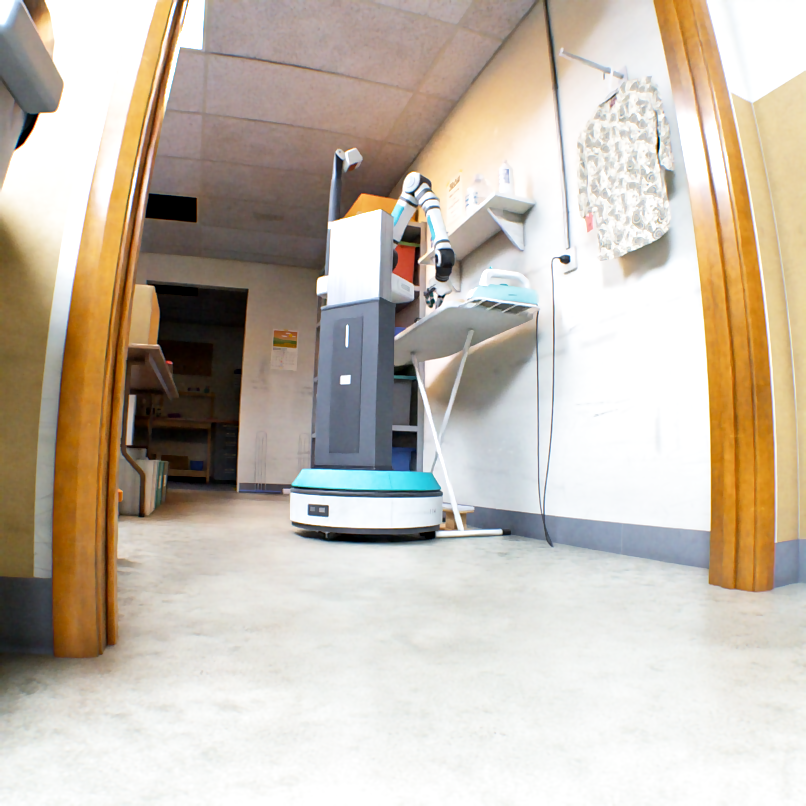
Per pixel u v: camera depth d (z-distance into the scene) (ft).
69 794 1.112
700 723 1.602
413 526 6.733
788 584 3.576
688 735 1.528
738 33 4.224
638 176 5.312
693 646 2.427
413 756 1.498
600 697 1.910
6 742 1.292
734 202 3.795
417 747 1.557
